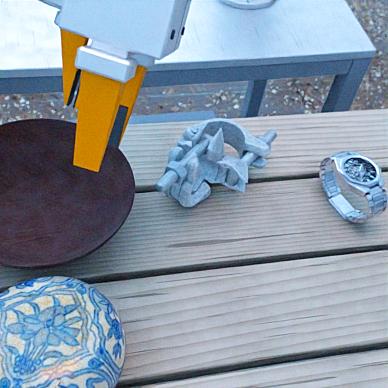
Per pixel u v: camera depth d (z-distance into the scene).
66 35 0.500
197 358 0.519
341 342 0.546
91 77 0.342
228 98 1.919
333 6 1.020
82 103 0.353
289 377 0.519
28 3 0.917
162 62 0.873
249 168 0.669
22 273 0.550
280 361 0.540
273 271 0.585
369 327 0.560
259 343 0.535
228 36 0.932
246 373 0.516
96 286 0.550
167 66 0.879
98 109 0.353
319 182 0.669
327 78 2.046
